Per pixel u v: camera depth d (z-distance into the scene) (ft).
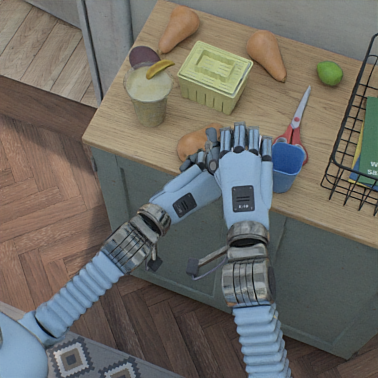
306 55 4.612
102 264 3.459
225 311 6.498
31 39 8.430
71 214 7.274
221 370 6.485
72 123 7.812
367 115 4.324
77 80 8.129
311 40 4.712
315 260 4.632
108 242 3.417
